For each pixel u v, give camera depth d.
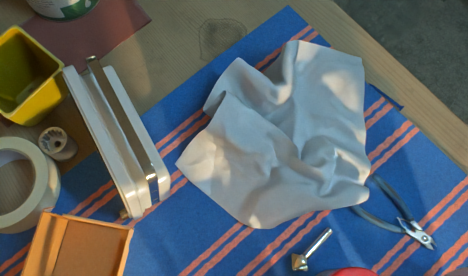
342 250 0.517
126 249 0.499
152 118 0.567
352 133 0.557
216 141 0.514
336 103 0.575
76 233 0.516
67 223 0.519
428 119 0.578
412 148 0.560
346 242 0.520
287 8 0.626
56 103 0.547
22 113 0.490
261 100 0.540
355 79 0.569
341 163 0.523
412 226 0.527
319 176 0.502
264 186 0.521
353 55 0.607
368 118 0.573
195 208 0.530
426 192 0.542
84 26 0.612
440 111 0.582
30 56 0.558
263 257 0.513
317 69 0.585
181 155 0.545
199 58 0.601
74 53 0.598
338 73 0.576
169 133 0.561
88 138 0.561
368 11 1.687
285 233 0.522
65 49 0.600
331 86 0.579
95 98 0.464
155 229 0.521
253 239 0.519
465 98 1.573
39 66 0.571
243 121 0.525
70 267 0.503
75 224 0.519
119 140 0.450
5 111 0.488
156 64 0.597
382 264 0.513
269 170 0.532
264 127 0.536
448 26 1.671
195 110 0.572
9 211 0.486
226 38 0.612
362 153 0.546
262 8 0.630
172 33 0.613
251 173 0.535
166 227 0.522
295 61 0.555
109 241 0.514
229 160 0.537
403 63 1.615
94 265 0.504
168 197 0.534
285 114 0.555
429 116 0.579
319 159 0.515
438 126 0.575
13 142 0.516
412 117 0.578
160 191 0.470
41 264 0.460
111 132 0.452
